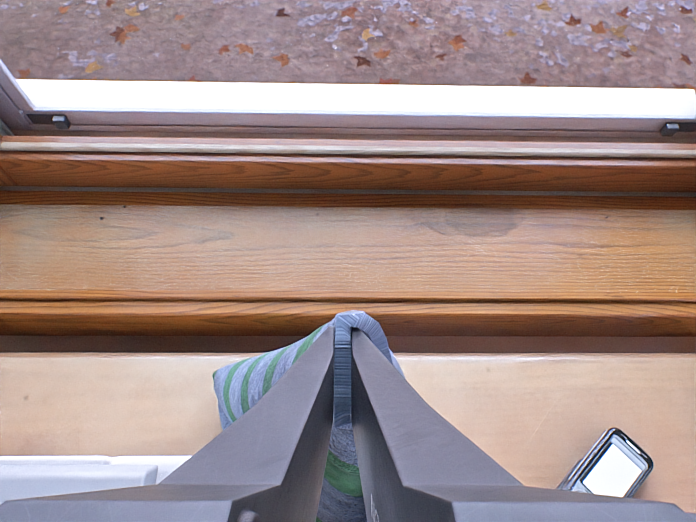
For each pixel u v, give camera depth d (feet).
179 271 1.785
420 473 0.232
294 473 0.252
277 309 1.750
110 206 1.898
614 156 1.837
